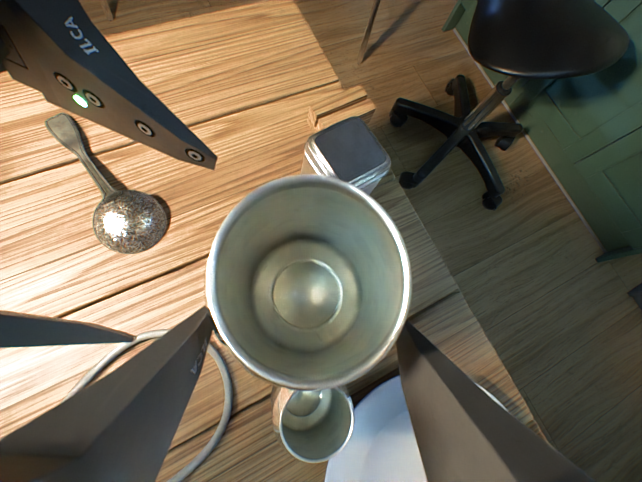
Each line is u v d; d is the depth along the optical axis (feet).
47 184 1.208
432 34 5.186
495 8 2.785
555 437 3.740
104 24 4.304
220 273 0.393
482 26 2.868
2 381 1.023
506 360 3.900
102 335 0.333
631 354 4.182
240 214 0.293
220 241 0.282
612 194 3.985
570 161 4.473
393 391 1.128
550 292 4.245
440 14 5.338
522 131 4.913
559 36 2.619
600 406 3.926
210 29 1.513
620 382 4.052
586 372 4.018
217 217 1.274
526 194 4.615
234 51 1.500
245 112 1.422
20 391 1.023
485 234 4.332
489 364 1.283
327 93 1.517
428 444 0.291
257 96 1.453
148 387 0.238
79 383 1.031
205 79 1.436
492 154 4.716
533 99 4.379
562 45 2.602
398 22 5.142
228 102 1.422
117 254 1.179
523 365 3.916
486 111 3.751
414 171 4.429
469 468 0.235
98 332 0.332
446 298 1.339
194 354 0.311
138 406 0.229
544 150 4.735
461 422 0.246
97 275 1.150
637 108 3.451
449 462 0.260
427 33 5.175
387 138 4.508
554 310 4.183
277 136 1.414
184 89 1.406
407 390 0.333
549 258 4.384
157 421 0.260
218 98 1.420
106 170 1.257
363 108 1.385
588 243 4.550
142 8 4.466
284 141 1.412
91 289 1.135
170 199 1.265
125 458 0.223
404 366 0.343
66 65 0.367
